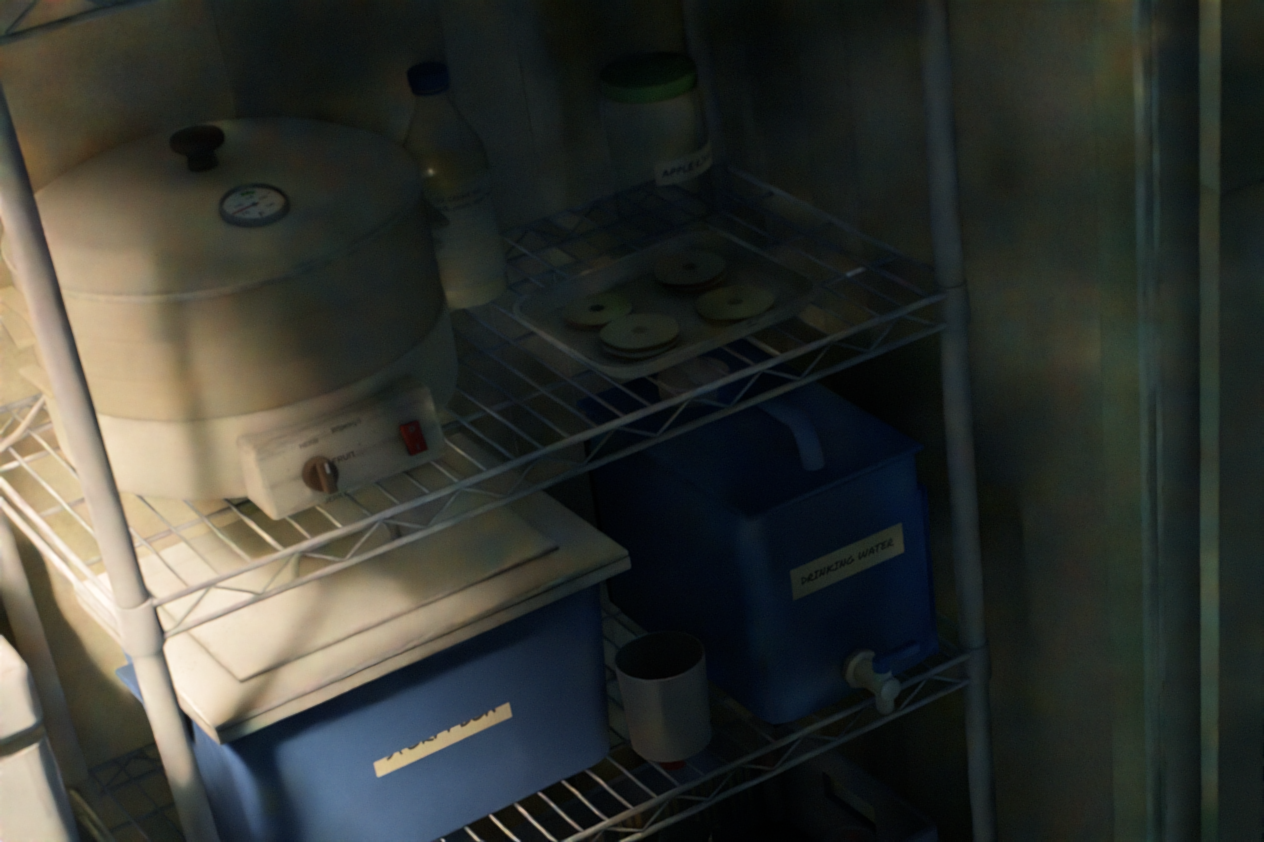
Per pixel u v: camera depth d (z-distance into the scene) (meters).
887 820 2.608
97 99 2.090
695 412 2.332
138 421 1.915
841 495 2.215
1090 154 2.051
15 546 2.190
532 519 2.216
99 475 1.790
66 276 1.875
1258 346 2.075
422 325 1.985
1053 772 2.497
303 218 1.890
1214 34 1.911
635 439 2.301
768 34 2.385
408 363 1.972
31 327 1.941
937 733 2.664
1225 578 2.188
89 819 2.344
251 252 1.864
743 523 2.186
